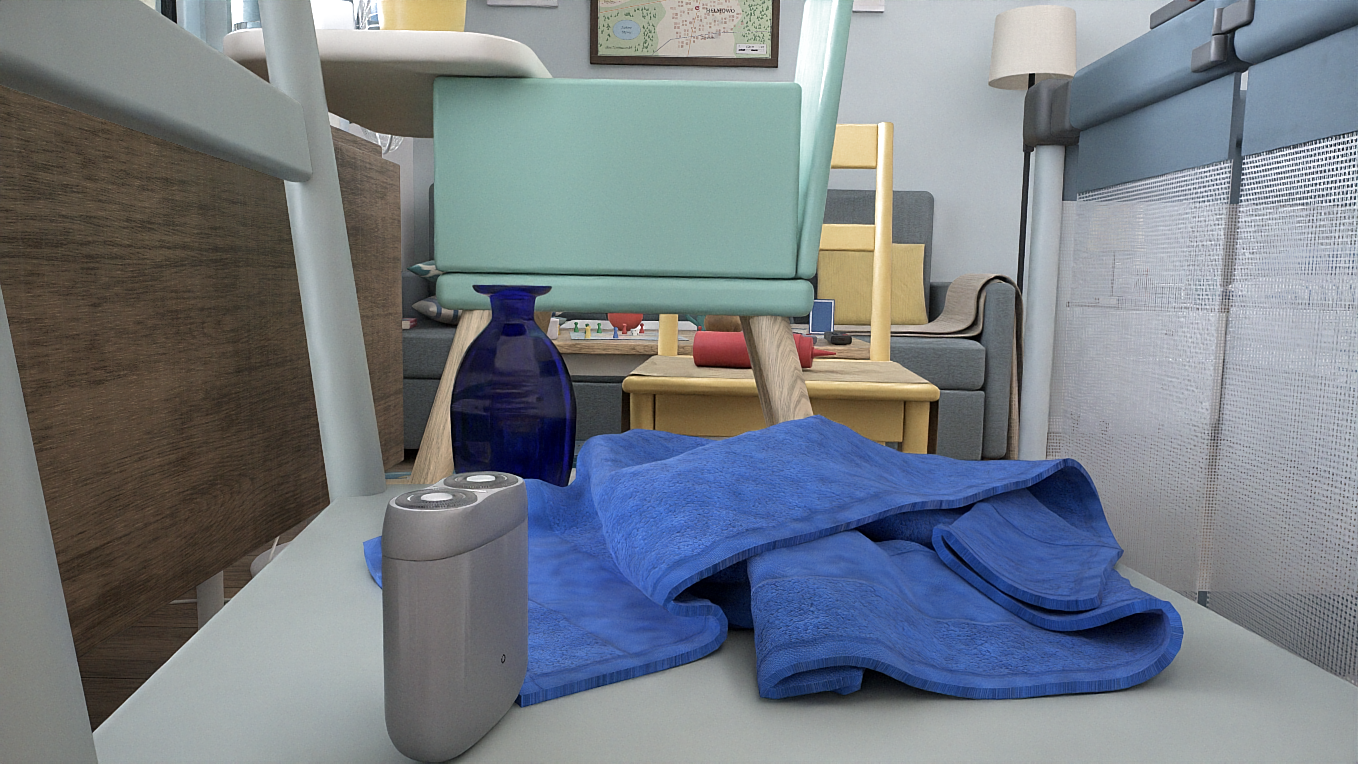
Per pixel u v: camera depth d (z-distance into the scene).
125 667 1.390
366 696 0.299
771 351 0.750
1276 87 0.514
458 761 0.260
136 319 0.678
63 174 0.597
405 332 2.857
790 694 0.298
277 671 0.316
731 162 0.731
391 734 0.249
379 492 0.573
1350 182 0.455
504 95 0.728
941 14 3.615
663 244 0.739
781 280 0.745
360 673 0.316
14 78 0.257
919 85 3.645
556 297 0.744
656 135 0.730
